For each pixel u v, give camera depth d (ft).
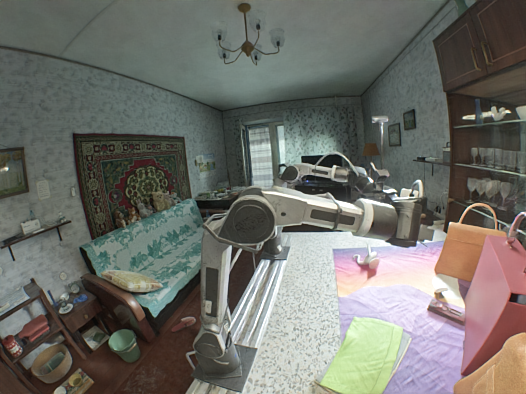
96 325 3.992
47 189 3.424
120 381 2.477
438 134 4.664
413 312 1.443
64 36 2.496
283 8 3.950
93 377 2.284
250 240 0.776
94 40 3.300
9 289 1.815
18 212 2.494
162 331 4.402
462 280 1.565
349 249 3.032
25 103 2.456
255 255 9.013
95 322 3.995
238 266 8.126
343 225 0.833
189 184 10.919
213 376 1.008
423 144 5.690
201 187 12.285
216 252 0.861
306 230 11.406
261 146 16.561
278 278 2.317
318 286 2.240
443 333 1.052
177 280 5.036
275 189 0.863
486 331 0.580
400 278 2.028
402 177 7.778
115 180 6.006
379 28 4.476
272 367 1.209
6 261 1.938
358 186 2.053
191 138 11.235
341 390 0.873
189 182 10.925
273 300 2.017
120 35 3.616
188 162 10.932
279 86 10.837
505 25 0.733
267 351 1.381
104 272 3.801
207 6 3.546
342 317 1.661
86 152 4.746
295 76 9.321
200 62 6.678
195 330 4.565
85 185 4.733
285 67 8.122
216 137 14.543
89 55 3.827
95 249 4.374
